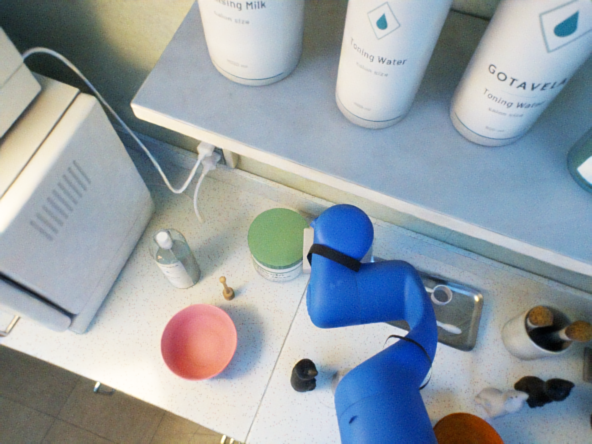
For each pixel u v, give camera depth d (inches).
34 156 24.91
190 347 34.84
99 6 27.76
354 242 23.29
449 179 16.48
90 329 35.40
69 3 28.61
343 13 19.32
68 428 61.96
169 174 40.53
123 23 28.20
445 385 34.33
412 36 13.30
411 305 22.18
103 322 35.61
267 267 33.68
